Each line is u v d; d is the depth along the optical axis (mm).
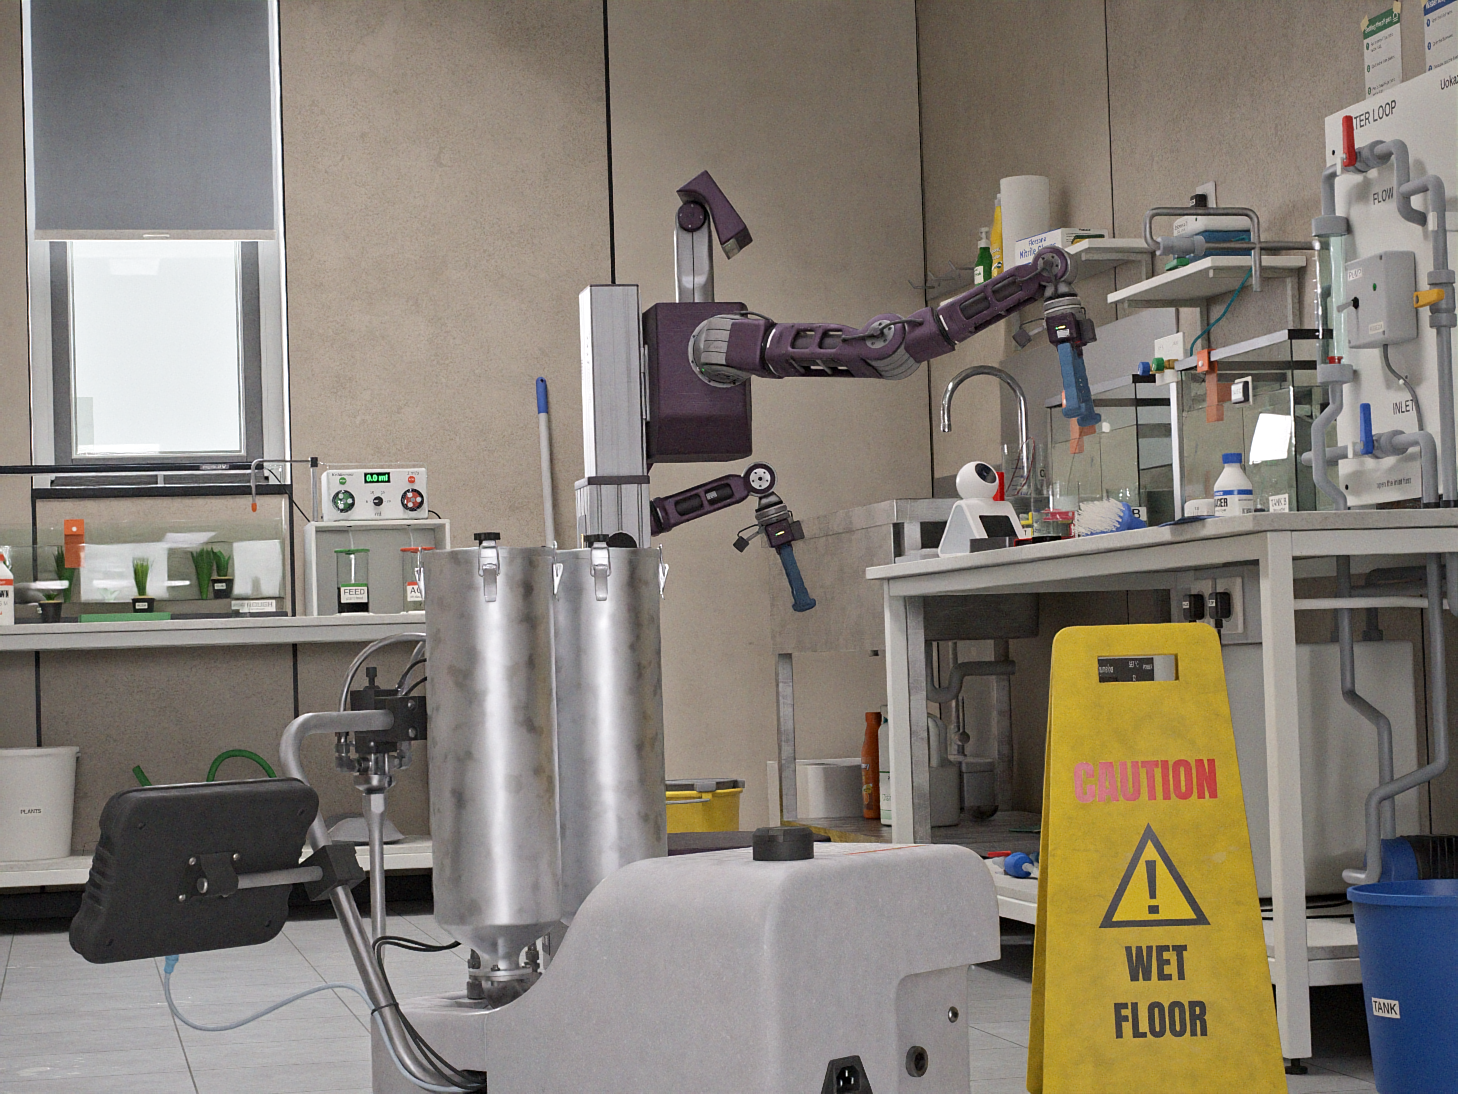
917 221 7987
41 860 7006
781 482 7873
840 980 3210
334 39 7670
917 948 3321
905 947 3303
